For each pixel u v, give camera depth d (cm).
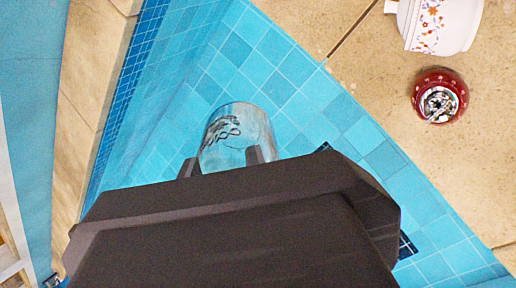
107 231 9.8
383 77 45.7
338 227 7.3
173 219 9.5
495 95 35.2
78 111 123.4
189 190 10.6
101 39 92.5
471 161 40.4
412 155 47.0
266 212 8.7
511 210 38.4
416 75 42.0
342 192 8.7
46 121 140.7
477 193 41.2
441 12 29.3
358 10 44.2
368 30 44.4
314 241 7.1
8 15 83.2
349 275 5.8
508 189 37.8
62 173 171.5
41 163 167.0
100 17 88.4
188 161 17.3
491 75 34.7
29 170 162.5
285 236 7.5
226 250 7.6
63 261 10.6
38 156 158.9
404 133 46.7
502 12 31.3
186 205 9.7
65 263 10.6
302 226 7.7
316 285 5.8
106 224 9.9
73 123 131.5
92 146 129.3
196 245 8.1
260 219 8.5
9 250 272.3
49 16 95.7
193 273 7.1
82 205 183.4
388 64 44.4
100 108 110.2
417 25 31.4
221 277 6.8
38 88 119.0
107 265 8.1
